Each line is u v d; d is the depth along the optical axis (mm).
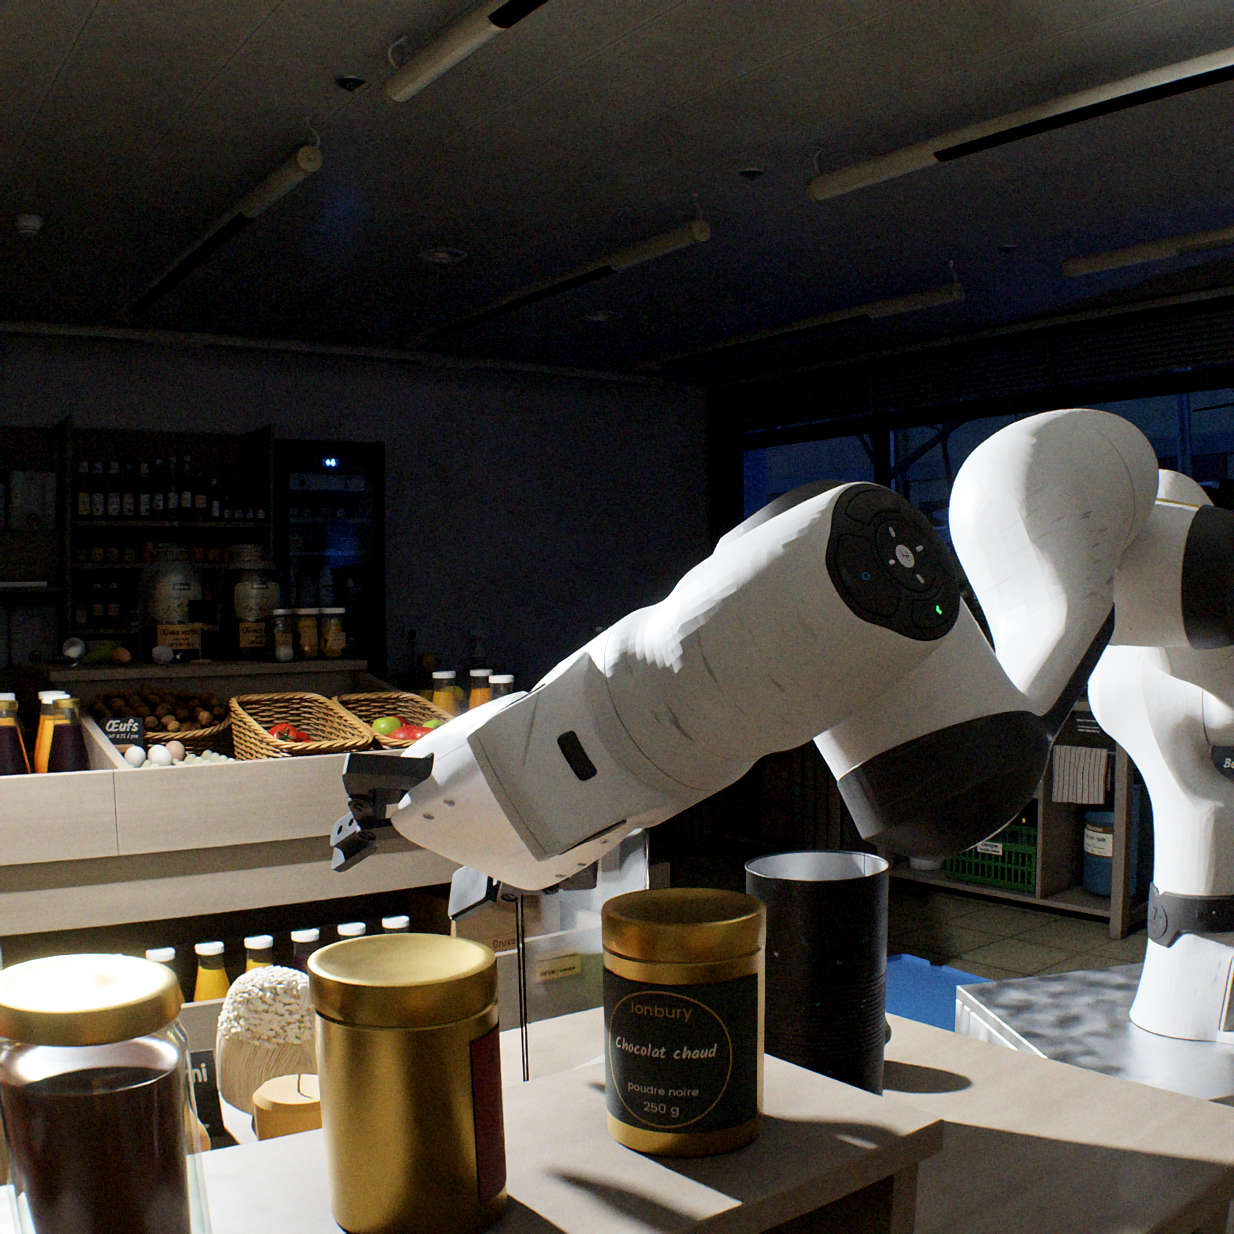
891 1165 524
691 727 510
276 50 2887
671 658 506
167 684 2728
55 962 422
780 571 473
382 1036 432
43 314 5481
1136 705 1131
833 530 470
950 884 4386
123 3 2528
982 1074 935
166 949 2077
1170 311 5523
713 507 8240
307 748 2254
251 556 3066
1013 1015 1190
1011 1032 1147
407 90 2815
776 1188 484
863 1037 816
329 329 6257
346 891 2287
